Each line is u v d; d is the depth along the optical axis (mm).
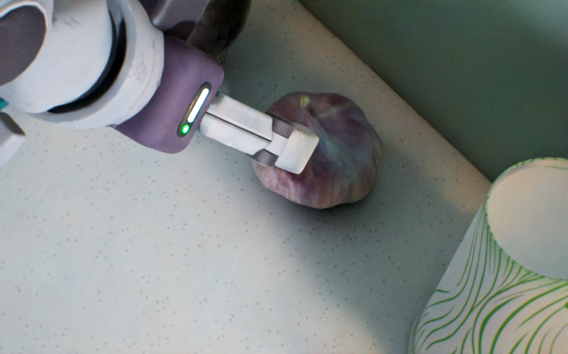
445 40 613
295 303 604
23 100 383
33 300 598
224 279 609
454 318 541
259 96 666
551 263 499
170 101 427
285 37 687
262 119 485
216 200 632
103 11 386
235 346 591
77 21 374
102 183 633
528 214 510
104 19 386
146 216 625
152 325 595
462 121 636
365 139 611
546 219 510
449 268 549
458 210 636
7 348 585
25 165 636
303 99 580
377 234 626
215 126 466
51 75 378
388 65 662
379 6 641
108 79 410
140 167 639
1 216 620
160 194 632
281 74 674
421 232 628
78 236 617
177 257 614
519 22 563
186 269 611
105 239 617
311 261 617
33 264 608
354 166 607
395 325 601
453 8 595
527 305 504
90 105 406
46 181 632
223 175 639
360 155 609
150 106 428
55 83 382
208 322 597
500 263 498
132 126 429
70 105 413
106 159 641
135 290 604
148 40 411
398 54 650
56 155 640
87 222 621
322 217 630
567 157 585
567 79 557
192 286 606
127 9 405
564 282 490
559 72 559
